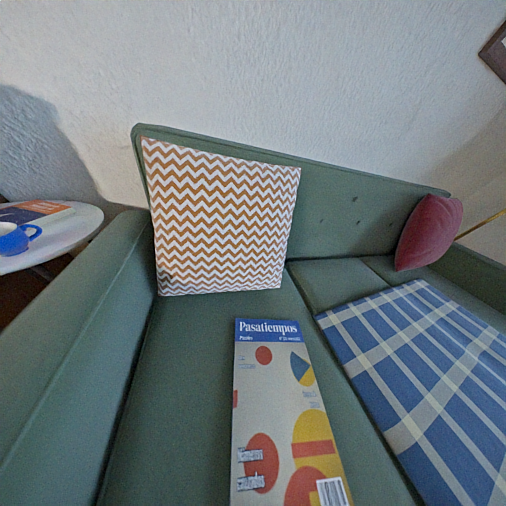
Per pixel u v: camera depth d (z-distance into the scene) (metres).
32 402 0.137
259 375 0.284
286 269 0.605
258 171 0.298
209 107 0.386
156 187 0.267
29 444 0.126
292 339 0.349
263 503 0.184
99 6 0.257
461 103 0.541
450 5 0.354
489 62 0.455
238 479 0.194
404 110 0.511
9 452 0.117
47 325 0.176
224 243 0.292
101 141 0.386
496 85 0.522
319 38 0.343
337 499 0.196
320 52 0.361
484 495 0.224
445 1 0.347
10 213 0.321
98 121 0.358
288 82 0.387
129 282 0.281
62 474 0.145
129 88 0.331
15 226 0.263
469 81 0.491
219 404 0.252
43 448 0.132
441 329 0.466
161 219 0.279
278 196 0.317
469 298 0.649
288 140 0.493
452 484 0.225
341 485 0.206
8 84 0.292
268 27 0.315
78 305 0.200
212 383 0.269
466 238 1.095
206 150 0.332
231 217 0.288
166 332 0.317
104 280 0.240
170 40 0.298
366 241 0.772
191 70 0.333
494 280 0.643
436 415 0.287
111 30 0.275
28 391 0.138
